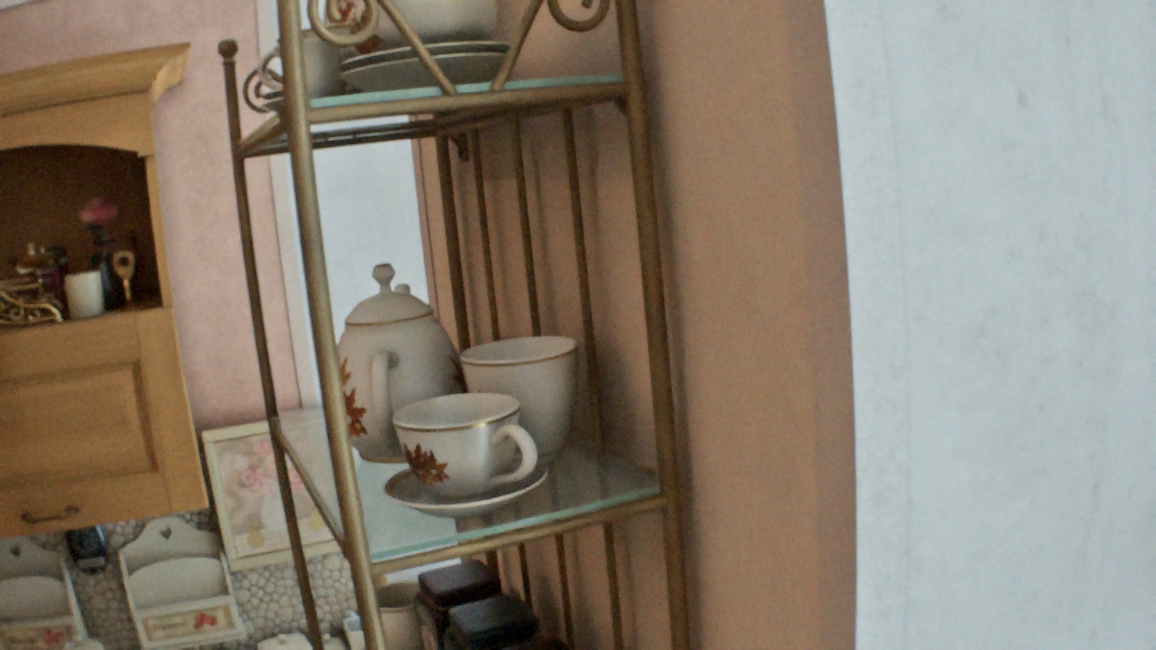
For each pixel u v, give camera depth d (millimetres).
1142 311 451
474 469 517
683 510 571
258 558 1931
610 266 613
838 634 437
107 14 1754
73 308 1533
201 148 1867
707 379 524
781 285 449
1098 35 425
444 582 776
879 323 405
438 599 755
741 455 502
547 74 656
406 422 553
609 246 610
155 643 1806
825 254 411
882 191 398
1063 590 460
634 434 617
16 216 1714
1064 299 434
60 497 1494
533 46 671
